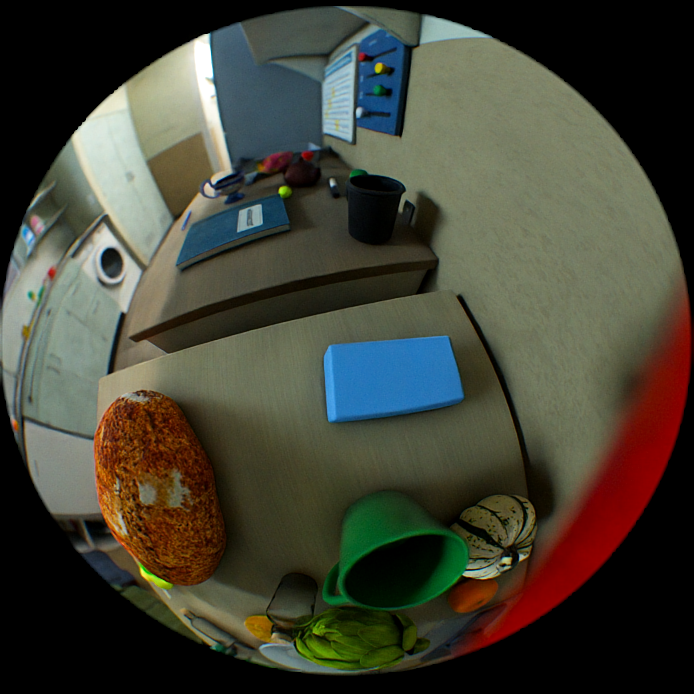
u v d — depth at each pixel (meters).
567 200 0.061
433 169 0.201
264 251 0.279
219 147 1.429
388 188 0.240
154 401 0.130
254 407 0.181
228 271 0.262
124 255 0.989
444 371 0.169
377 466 0.159
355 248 0.281
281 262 0.267
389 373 0.168
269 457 0.160
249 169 0.476
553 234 0.093
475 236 0.193
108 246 0.743
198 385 0.187
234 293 0.242
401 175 0.279
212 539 0.084
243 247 0.286
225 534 0.105
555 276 0.107
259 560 0.102
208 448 0.157
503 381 0.206
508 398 0.198
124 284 1.065
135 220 1.024
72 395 0.364
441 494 0.143
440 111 0.114
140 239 1.178
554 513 0.078
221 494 0.136
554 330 0.122
